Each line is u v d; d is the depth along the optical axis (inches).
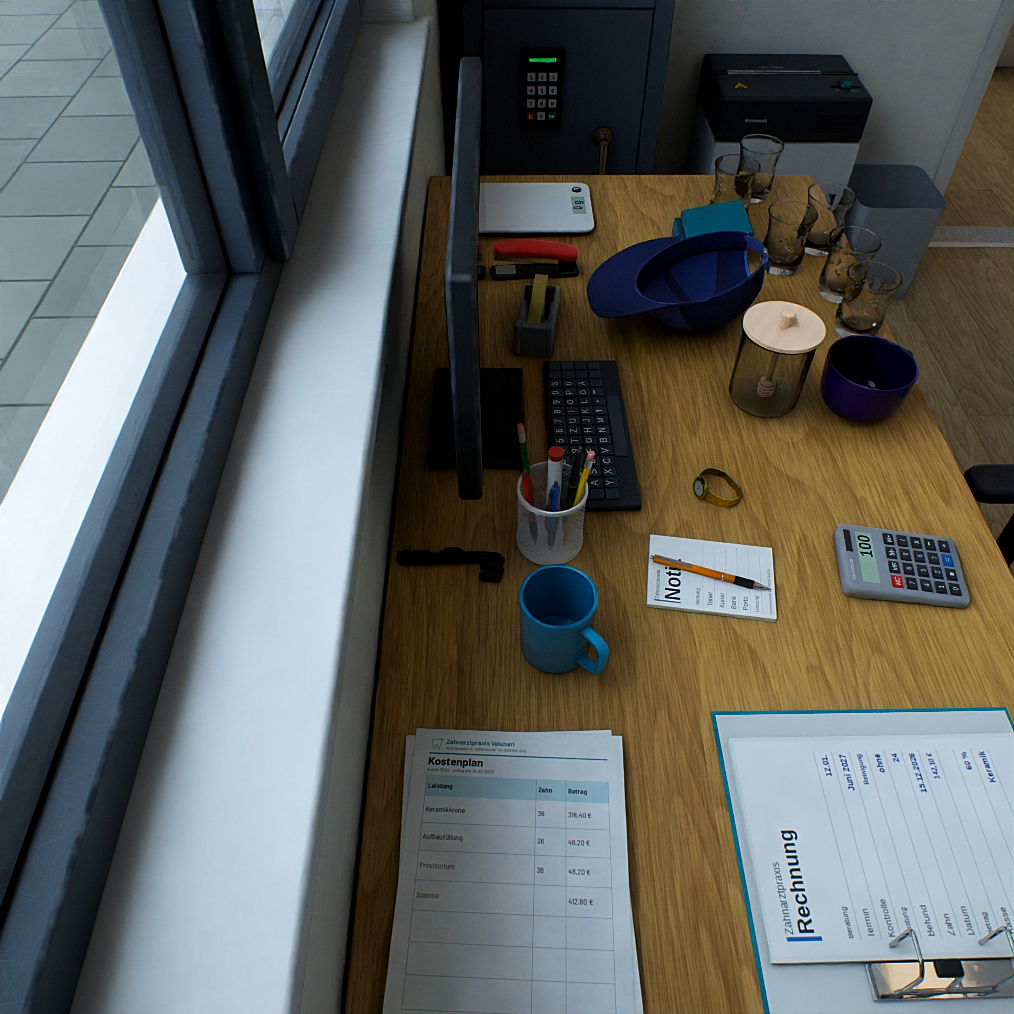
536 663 36.08
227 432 28.80
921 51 93.77
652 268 52.38
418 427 46.48
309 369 32.05
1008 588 39.41
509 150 84.19
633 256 52.36
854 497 43.17
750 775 32.89
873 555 39.78
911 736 33.98
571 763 33.17
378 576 38.24
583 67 78.25
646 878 30.79
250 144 30.41
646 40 76.52
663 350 50.97
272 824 20.67
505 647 37.26
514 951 28.69
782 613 38.47
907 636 37.67
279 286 35.63
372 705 36.16
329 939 26.76
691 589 39.03
